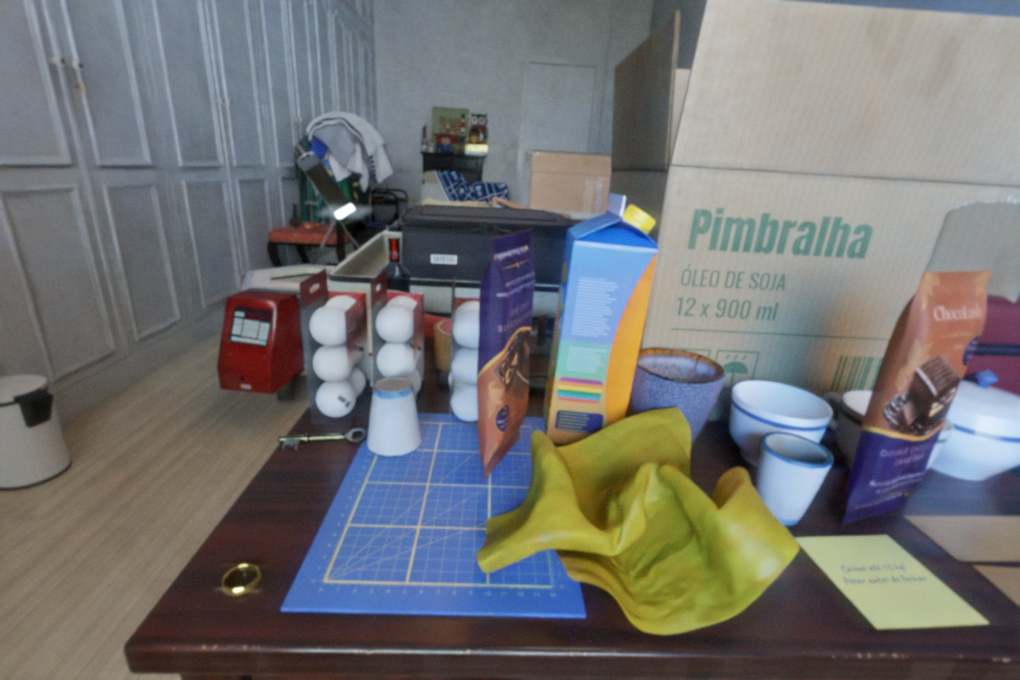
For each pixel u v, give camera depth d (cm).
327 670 26.3
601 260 39.9
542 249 97.1
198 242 237.5
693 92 40.6
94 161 173.4
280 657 25.9
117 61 182.0
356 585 29.5
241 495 37.1
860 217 45.5
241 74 270.8
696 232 45.8
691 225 45.6
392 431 41.8
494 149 605.7
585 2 554.5
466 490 38.8
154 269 207.0
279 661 26.0
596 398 44.1
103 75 175.8
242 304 157.8
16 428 129.6
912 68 39.7
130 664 25.7
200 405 183.9
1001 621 30.0
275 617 27.4
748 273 47.3
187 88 224.0
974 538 37.0
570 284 40.7
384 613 28.1
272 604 28.2
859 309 48.7
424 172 557.4
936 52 39.2
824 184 44.5
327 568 30.6
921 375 33.4
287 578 30.0
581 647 26.8
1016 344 92.0
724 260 46.8
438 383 58.1
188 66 224.0
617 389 43.8
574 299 41.1
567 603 29.1
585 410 44.6
